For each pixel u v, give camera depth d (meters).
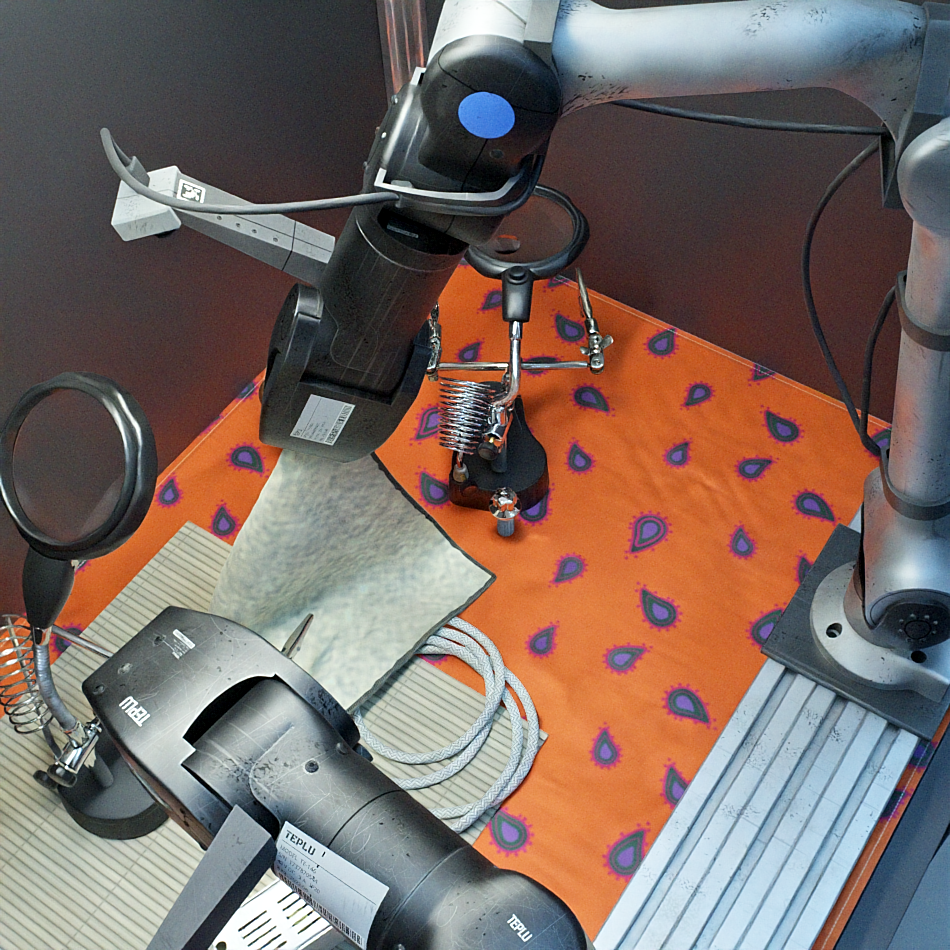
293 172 1.119
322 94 1.104
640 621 1.049
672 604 1.057
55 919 0.923
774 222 1.067
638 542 1.092
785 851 0.894
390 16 1.117
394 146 0.657
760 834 0.909
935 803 0.955
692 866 0.891
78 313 0.969
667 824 0.909
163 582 1.083
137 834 0.951
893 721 0.943
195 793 0.592
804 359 1.159
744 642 1.034
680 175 1.090
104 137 0.700
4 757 0.997
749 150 1.030
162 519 1.123
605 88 0.616
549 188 1.070
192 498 1.135
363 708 1.010
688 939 0.863
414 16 1.122
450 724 1.000
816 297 1.098
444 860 0.565
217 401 1.175
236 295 1.128
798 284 1.100
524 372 1.203
